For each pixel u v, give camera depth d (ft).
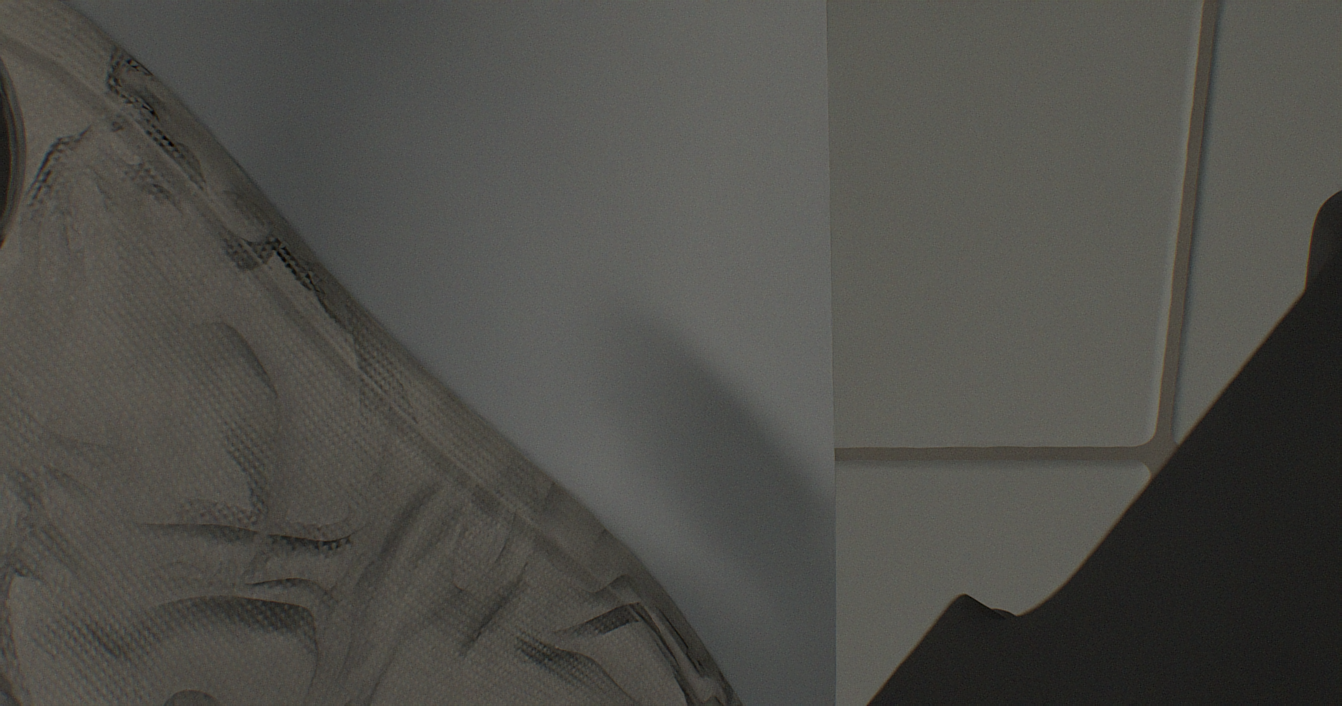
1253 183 2.249
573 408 1.437
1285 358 0.193
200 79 1.182
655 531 1.508
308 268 1.237
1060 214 2.308
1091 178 2.308
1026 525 2.221
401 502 1.295
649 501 1.503
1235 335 2.208
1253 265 2.224
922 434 2.286
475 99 1.364
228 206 1.189
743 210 1.603
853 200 2.391
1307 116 2.251
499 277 1.379
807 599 1.663
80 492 1.105
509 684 1.371
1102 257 2.279
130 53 1.143
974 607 0.209
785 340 1.645
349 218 1.272
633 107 1.496
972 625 0.208
